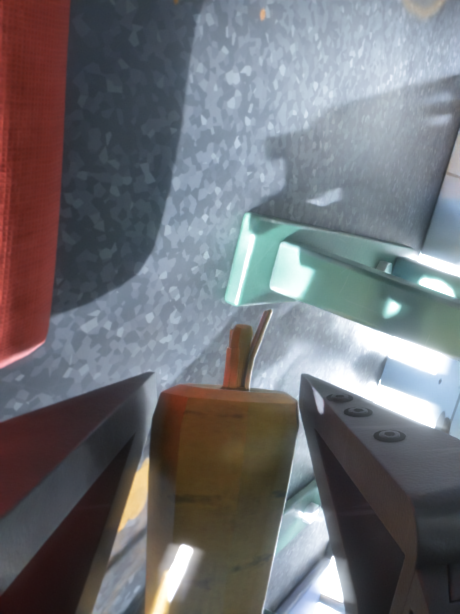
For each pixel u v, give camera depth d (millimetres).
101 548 96
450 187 470
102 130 145
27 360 149
